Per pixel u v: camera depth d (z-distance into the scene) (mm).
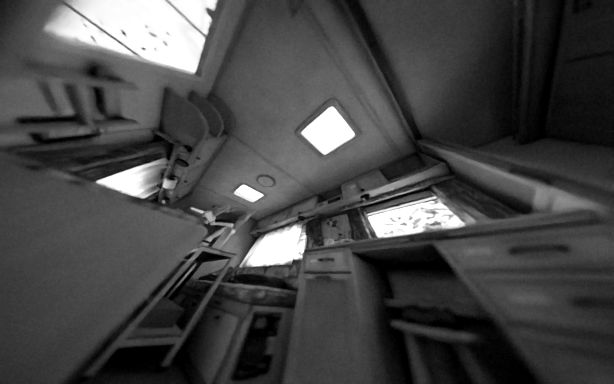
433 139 1042
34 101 499
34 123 500
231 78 1022
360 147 1353
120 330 722
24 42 134
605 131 682
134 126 872
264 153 1543
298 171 1707
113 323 415
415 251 669
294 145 1418
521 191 612
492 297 388
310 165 1608
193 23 849
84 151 778
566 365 280
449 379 539
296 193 2077
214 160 1717
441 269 783
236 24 795
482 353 536
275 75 979
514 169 554
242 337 604
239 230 2606
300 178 1804
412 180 1157
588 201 407
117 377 579
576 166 750
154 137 1076
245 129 1337
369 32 754
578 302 311
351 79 949
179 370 679
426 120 1100
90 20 869
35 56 426
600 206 390
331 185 1845
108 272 459
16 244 385
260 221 2873
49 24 124
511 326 353
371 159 1449
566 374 273
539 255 394
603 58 555
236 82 1039
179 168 1371
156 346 880
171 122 977
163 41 929
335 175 1691
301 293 790
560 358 288
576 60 609
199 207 2840
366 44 777
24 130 476
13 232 392
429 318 457
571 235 384
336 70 922
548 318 322
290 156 1536
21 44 135
